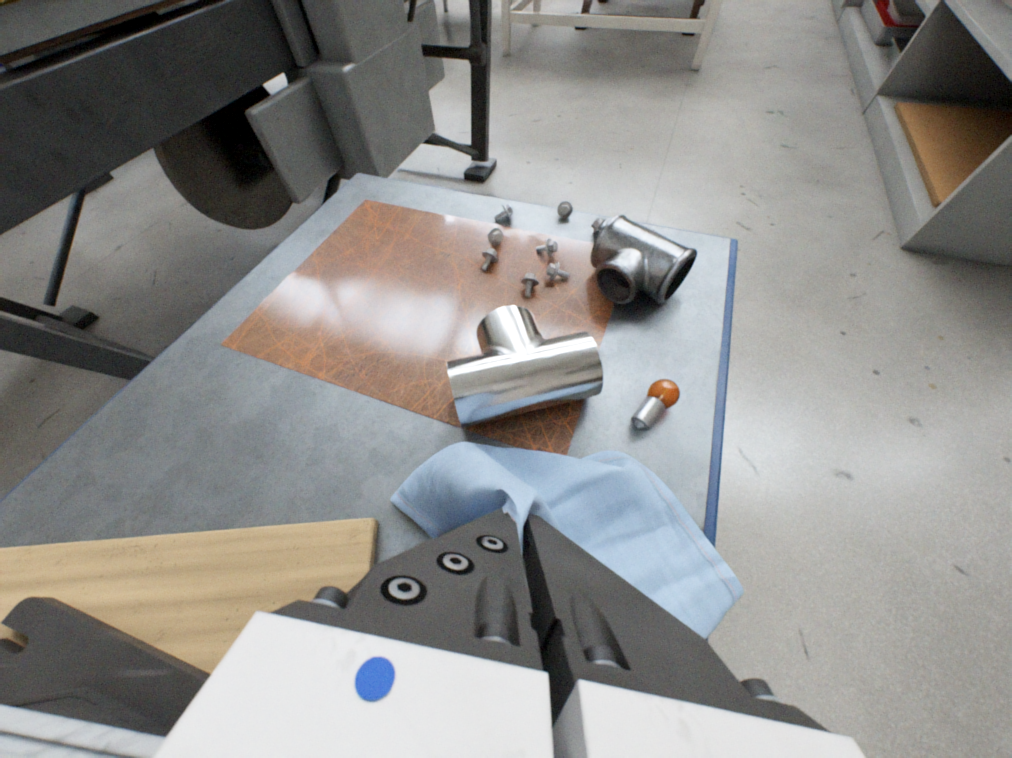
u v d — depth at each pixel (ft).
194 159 2.239
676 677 0.194
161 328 4.050
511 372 0.813
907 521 2.625
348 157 2.889
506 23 7.692
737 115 6.089
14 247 5.039
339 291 1.224
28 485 0.902
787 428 3.053
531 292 1.177
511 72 7.598
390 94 2.815
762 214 4.623
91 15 1.560
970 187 3.550
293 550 0.757
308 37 2.382
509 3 7.475
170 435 0.959
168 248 4.851
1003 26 3.989
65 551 0.778
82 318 4.064
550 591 0.247
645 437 0.890
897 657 2.220
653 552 0.749
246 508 0.844
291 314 1.176
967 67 5.160
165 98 1.861
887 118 5.261
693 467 0.845
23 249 5.003
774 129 5.775
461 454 0.662
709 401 0.935
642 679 0.187
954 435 2.951
